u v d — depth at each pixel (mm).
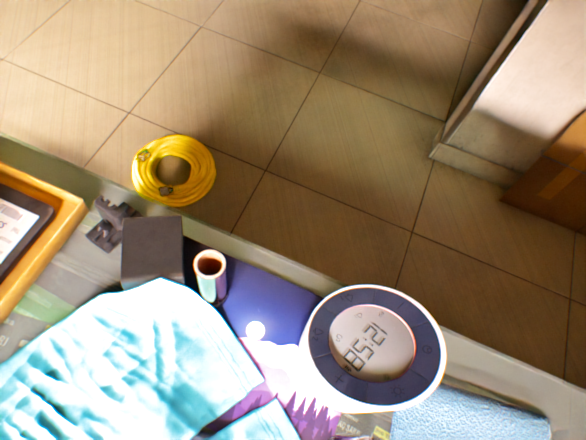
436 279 1488
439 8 2238
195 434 335
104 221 416
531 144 1508
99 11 1943
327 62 1949
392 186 1658
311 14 2100
